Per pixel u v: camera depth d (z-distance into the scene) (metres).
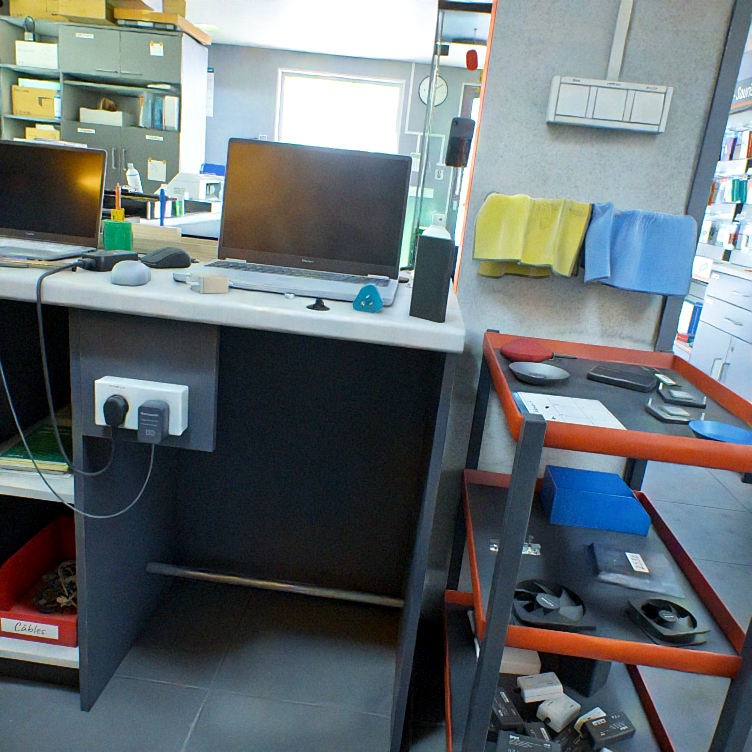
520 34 1.264
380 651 1.629
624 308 1.391
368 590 1.785
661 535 1.340
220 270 1.264
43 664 1.406
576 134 1.305
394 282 1.357
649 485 2.813
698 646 1.007
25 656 1.356
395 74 5.888
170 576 1.775
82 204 1.424
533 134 1.311
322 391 1.638
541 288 1.394
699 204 1.312
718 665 0.947
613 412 1.043
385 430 1.653
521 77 1.285
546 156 1.321
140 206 2.414
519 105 1.299
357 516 1.726
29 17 4.295
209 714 1.384
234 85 6.026
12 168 1.428
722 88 1.251
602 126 1.268
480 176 1.342
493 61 1.281
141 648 1.551
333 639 1.653
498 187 1.345
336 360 1.613
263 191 1.408
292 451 1.690
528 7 1.250
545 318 1.411
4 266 1.120
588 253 1.285
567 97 1.256
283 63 5.940
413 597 1.217
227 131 6.144
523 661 1.367
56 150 1.421
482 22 1.735
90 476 1.130
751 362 2.962
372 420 1.648
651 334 1.401
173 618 1.666
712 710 1.550
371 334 1.043
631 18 1.241
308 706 1.434
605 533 1.330
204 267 1.280
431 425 1.275
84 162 1.419
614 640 0.950
